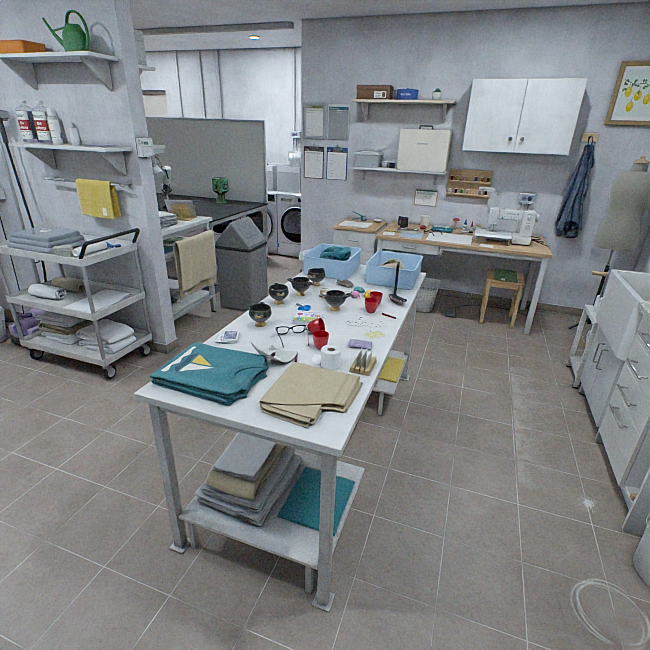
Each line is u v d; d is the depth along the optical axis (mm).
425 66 3839
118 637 1473
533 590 1668
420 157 3963
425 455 2343
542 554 1812
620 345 2246
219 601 1594
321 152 4459
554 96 3378
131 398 2745
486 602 1620
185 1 3564
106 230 3008
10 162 3069
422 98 3947
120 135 2659
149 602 1583
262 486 1706
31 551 1756
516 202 4018
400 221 4321
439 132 3827
